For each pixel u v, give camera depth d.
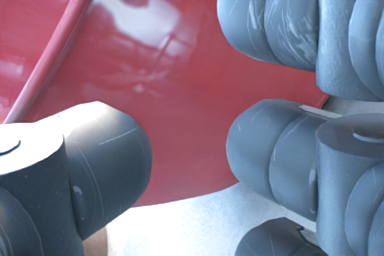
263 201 0.293
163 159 0.210
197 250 0.330
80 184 0.100
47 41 0.396
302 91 0.229
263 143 0.106
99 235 0.444
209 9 0.174
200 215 0.342
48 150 0.093
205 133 0.209
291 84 0.220
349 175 0.088
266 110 0.111
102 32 0.160
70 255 0.099
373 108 0.251
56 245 0.095
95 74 0.167
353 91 0.083
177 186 0.237
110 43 0.163
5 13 0.391
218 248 0.312
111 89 0.173
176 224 0.363
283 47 0.093
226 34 0.106
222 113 0.205
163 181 0.227
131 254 0.403
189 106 0.193
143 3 0.161
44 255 0.094
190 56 0.180
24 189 0.088
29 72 0.384
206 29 0.177
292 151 0.101
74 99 0.170
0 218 0.082
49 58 0.155
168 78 0.180
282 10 0.090
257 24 0.096
